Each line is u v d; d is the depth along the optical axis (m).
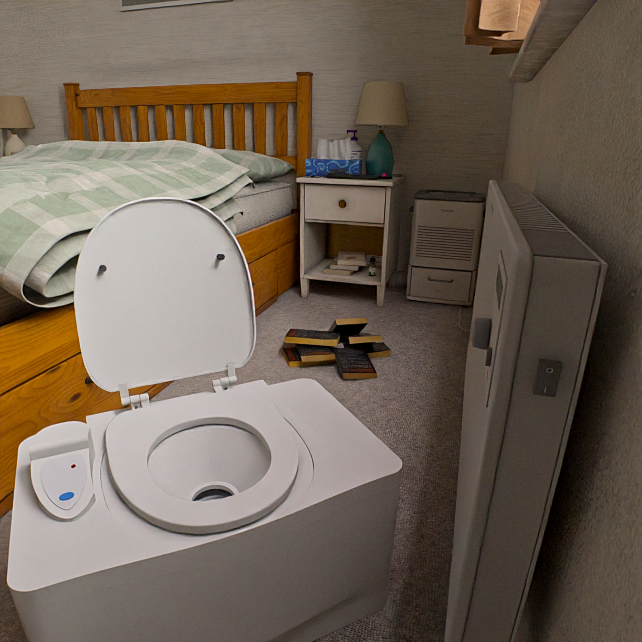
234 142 2.482
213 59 2.427
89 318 0.737
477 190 2.262
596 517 0.365
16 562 0.503
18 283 0.821
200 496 0.733
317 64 2.288
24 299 0.850
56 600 0.487
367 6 2.140
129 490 0.596
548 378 0.347
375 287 2.477
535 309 0.344
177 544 0.537
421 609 0.761
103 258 0.734
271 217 2.200
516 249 0.342
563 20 0.660
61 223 0.881
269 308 2.142
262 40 2.326
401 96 2.053
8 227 0.838
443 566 0.843
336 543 0.652
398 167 2.335
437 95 2.178
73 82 2.706
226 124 2.521
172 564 0.532
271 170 2.143
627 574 0.290
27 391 0.952
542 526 0.399
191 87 2.448
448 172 2.274
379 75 2.223
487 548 0.423
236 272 0.832
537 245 0.369
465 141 2.207
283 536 0.593
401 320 2.025
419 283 2.213
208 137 2.574
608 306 0.407
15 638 0.691
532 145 1.116
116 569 0.507
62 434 0.640
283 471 0.644
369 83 2.045
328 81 2.299
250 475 0.714
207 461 0.737
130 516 0.581
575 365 0.348
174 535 0.559
